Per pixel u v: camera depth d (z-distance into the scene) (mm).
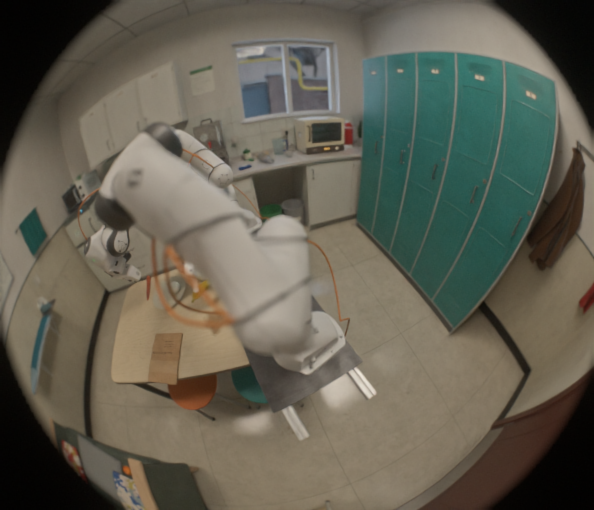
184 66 1048
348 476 581
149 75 790
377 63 966
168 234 198
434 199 1096
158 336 591
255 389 706
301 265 291
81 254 1181
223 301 235
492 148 555
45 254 604
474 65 360
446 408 772
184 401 625
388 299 1516
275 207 2190
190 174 207
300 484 560
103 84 630
